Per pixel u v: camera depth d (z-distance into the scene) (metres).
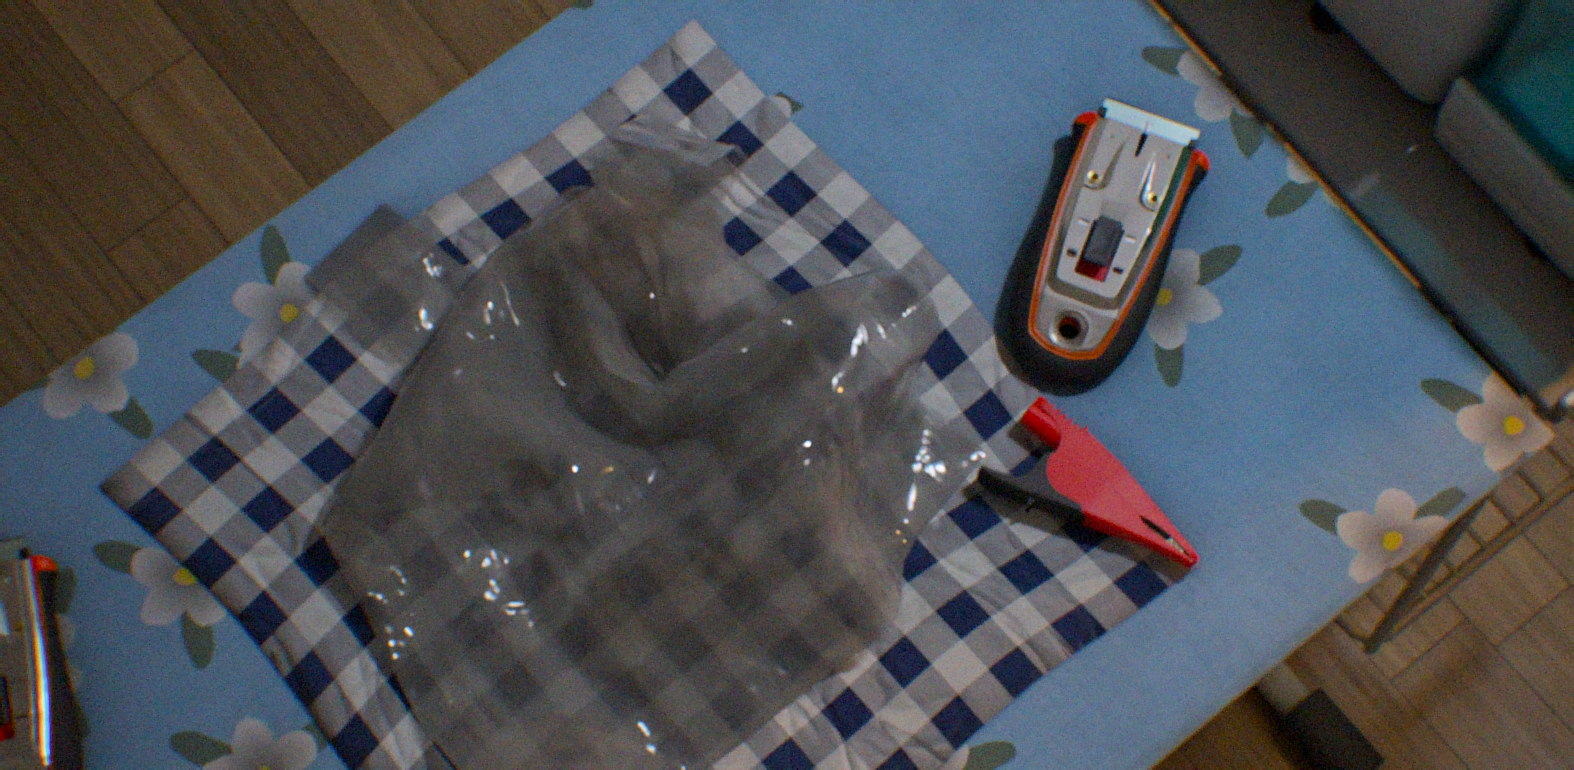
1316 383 1.261
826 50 1.306
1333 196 2.266
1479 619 2.164
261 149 2.262
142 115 2.269
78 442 1.243
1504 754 2.134
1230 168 1.292
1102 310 1.249
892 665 1.219
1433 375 1.264
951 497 1.242
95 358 1.256
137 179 2.252
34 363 2.205
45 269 2.228
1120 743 1.211
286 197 2.250
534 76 1.299
